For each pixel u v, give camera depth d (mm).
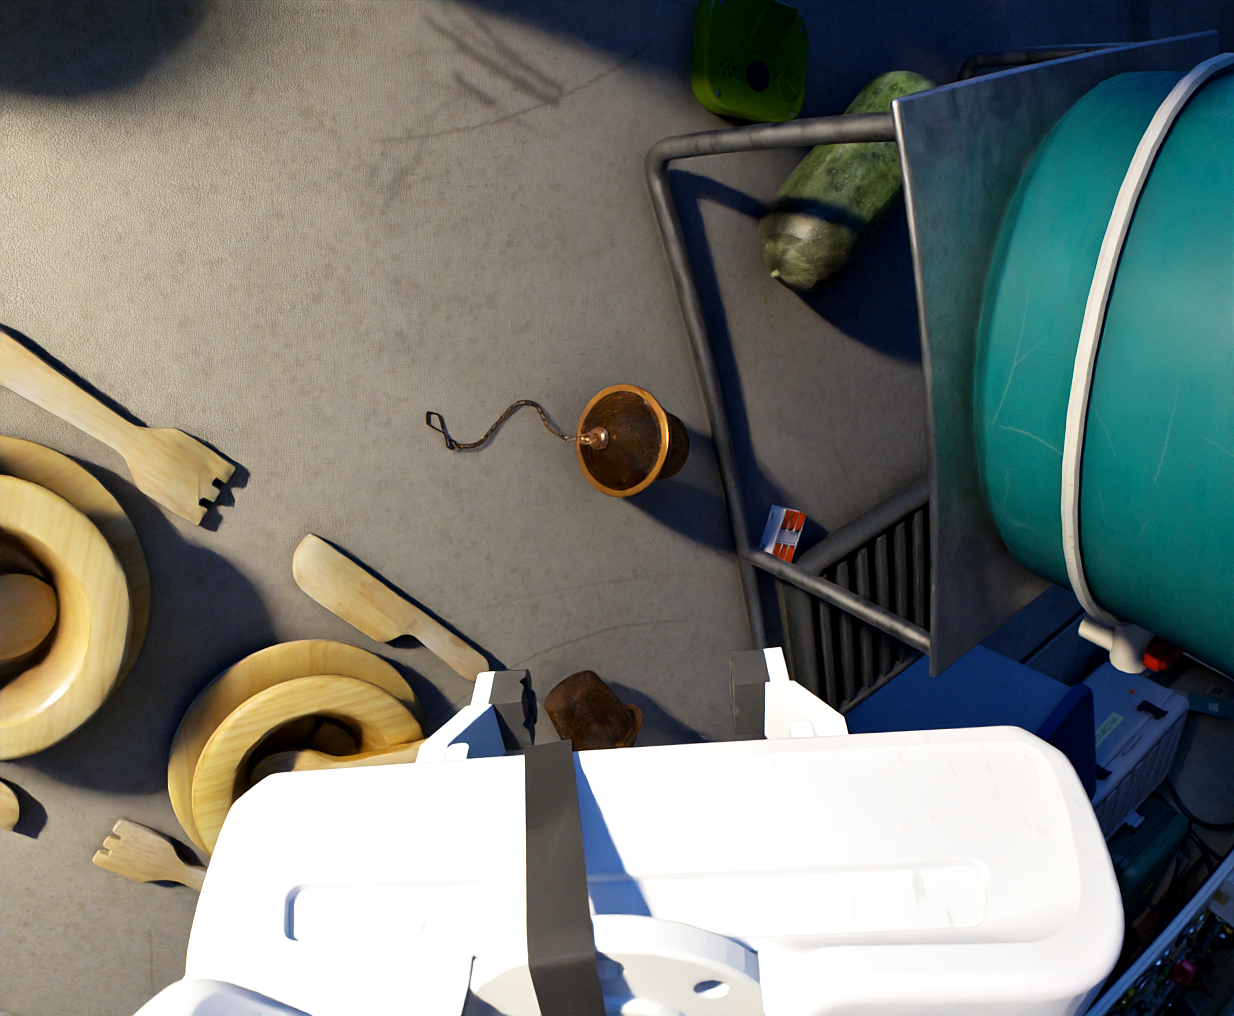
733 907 147
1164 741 2055
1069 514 227
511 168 277
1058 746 1470
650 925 131
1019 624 1970
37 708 293
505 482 359
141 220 240
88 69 202
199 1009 81
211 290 264
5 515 248
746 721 207
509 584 391
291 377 295
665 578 428
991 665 1587
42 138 209
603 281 320
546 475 365
